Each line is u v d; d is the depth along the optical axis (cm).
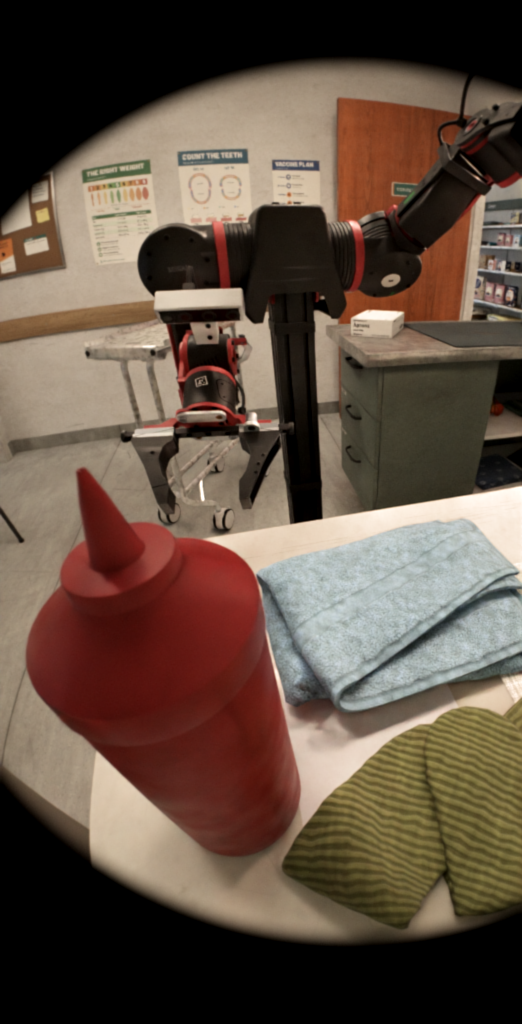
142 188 203.1
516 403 196.3
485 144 39.6
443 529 40.1
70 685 9.9
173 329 53.4
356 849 18.7
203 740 11.9
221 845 18.2
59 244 204.1
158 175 201.9
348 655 28.6
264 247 48.8
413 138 213.5
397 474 164.8
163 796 13.5
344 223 53.6
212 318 39.5
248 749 14.2
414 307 274.8
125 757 11.3
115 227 210.3
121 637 10.3
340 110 195.0
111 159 188.3
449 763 23.9
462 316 293.1
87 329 236.8
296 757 25.3
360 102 194.7
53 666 10.2
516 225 491.5
